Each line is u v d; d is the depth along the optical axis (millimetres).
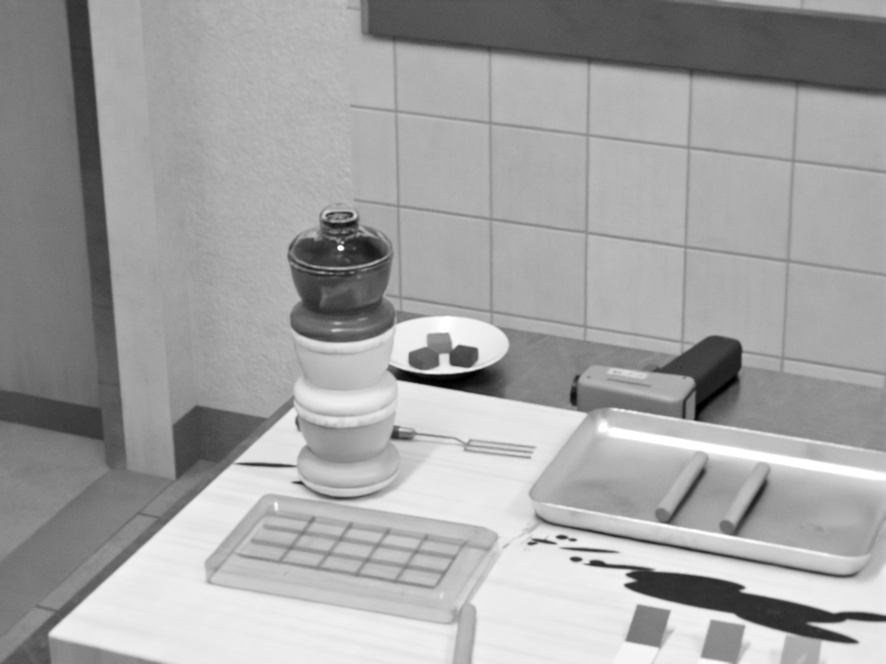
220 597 1571
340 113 3298
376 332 1643
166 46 3355
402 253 3348
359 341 1638
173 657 1500
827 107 2989
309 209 3386
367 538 1645
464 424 1814
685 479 1689
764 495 1692
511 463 1750
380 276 1632
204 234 3482
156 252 3430
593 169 3165
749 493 1669
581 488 1706
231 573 1601
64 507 3512
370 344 1643
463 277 3321
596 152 3152
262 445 1785
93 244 3472
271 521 1670
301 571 1602
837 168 3017
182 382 3566
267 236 3436
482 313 3333
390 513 1679
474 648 1505
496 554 1620
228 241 3469
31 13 3449
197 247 3497
